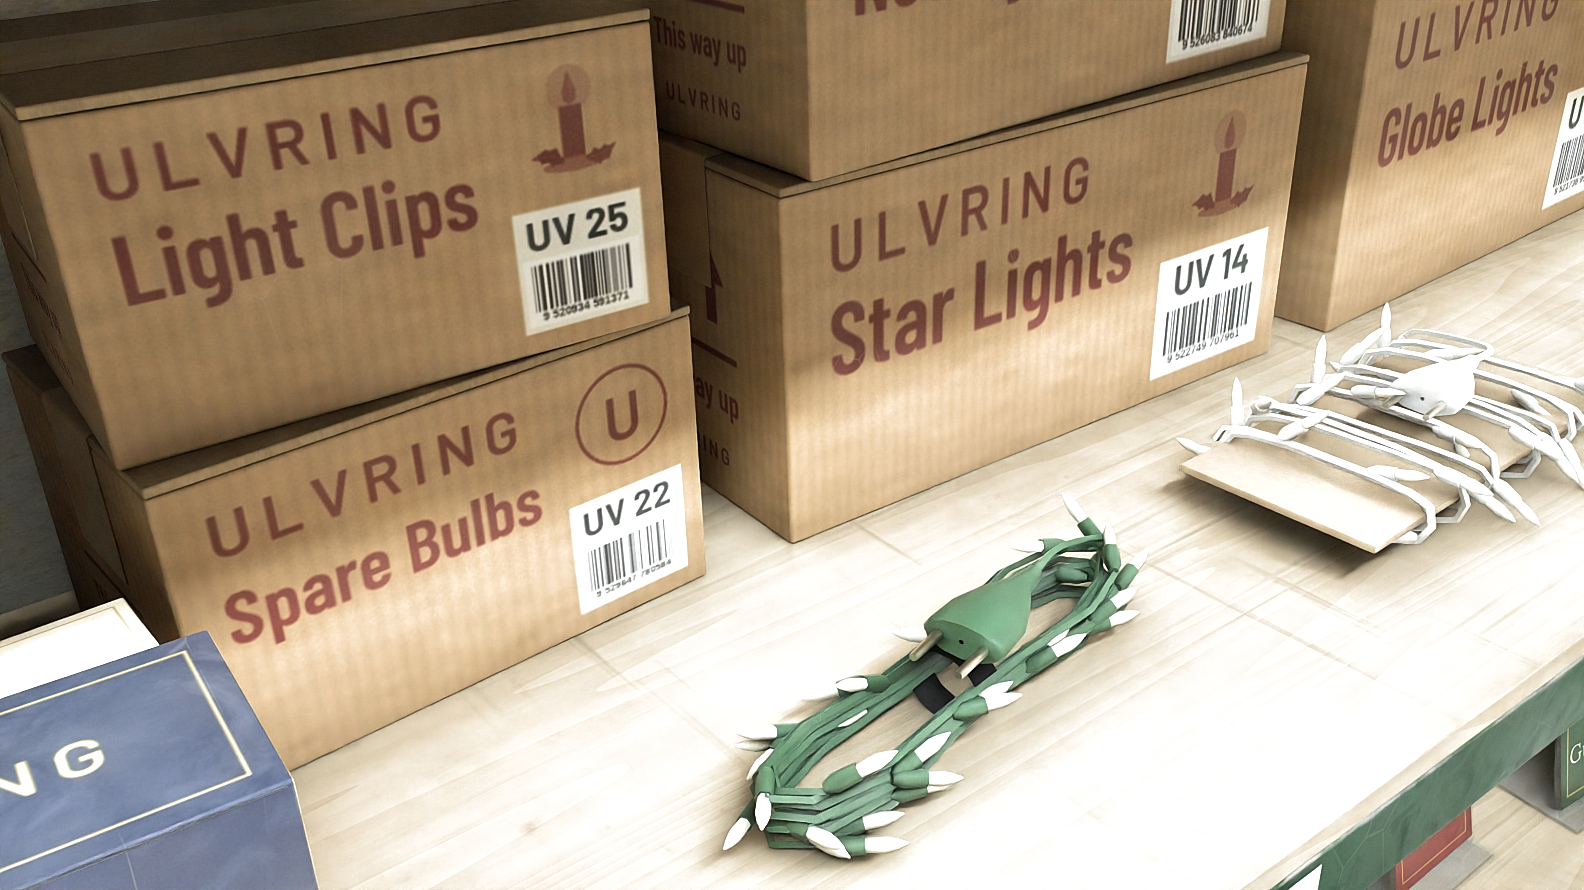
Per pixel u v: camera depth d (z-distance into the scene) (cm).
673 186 66.9
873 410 67.9
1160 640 60.7
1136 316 76.8
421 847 51.2
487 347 54.5
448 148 50.7
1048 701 57.3
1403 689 57.5
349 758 55.5
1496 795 113.3
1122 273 74.9
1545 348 84.8
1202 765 53.8
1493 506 64.9
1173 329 79.1
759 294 63.7
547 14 52.7
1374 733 55.2
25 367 56.1
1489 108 90.8
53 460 56.6
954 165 65.3
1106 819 51.5
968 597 55.2
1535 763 116.4
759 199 61.5
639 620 63.0
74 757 37.2
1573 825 110.3
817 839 48.7
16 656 44.6
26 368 56.0
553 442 57.7
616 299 56.9
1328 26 81.1
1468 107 89.1
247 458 49.4
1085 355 75.5
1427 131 86.9
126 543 51.6
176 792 35.9
